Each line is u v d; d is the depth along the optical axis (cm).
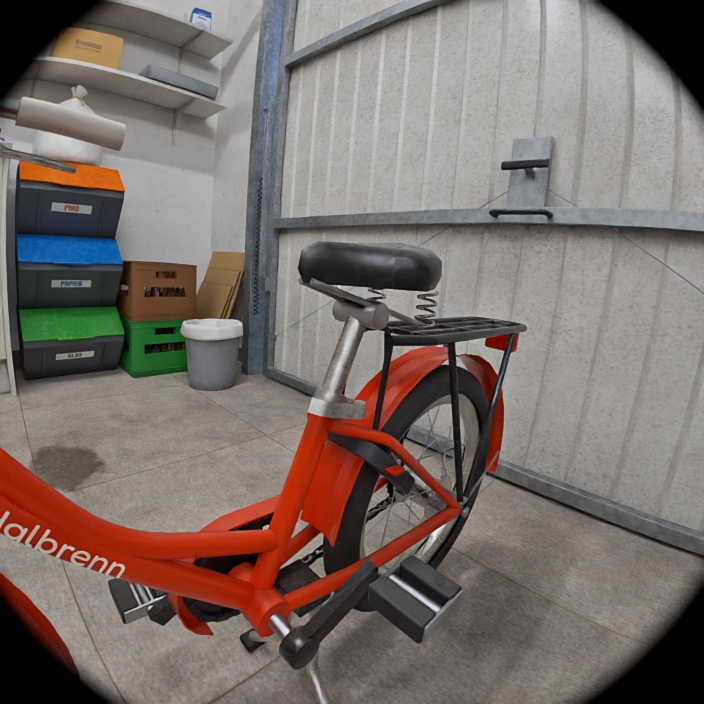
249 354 178.1
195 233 208.5
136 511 75.8
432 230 114.2
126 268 155.2
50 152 130.0
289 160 158.1
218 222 208.2
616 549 74.3
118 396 138.0
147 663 44.0
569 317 89.8
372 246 35.4
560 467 94.1
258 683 44.1
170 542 27.9
